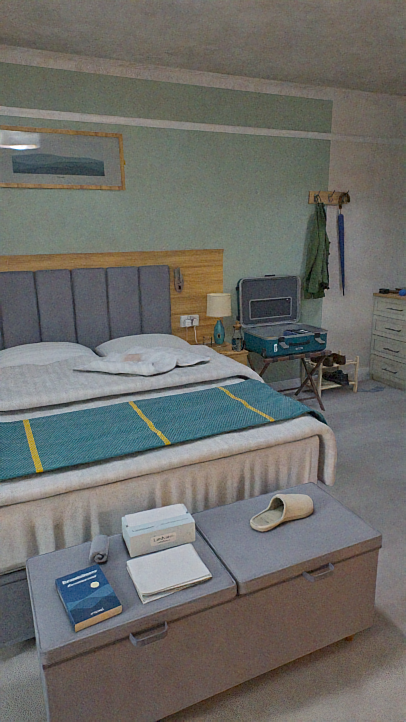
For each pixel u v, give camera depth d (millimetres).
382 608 1945
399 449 3315
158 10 2472
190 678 1453
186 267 3752
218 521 1730
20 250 3270
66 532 1712
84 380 2496
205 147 3633
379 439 3474
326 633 1665
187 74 3426
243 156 3774
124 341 3301
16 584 1685
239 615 1477
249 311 4021
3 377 2581
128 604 1357
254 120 3744
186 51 3040
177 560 1508
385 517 2546
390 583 2079
